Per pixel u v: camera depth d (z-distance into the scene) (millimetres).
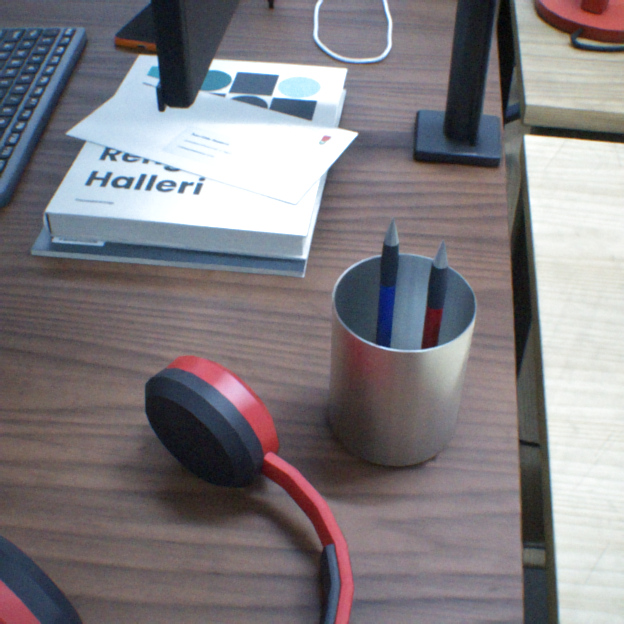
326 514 479
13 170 736
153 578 485
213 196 685
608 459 568
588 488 552
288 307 639
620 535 527
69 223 680
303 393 582
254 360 602
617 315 664
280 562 493
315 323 628
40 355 605
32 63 865
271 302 643
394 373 482
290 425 563
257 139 740
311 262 674
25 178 753
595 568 512
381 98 846
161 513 515
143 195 686
